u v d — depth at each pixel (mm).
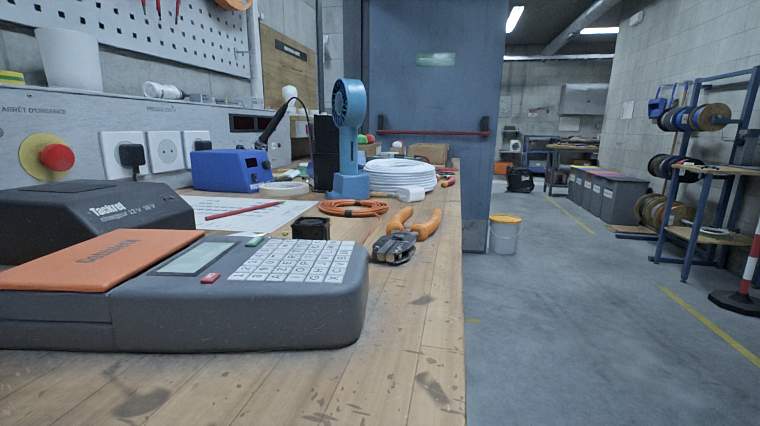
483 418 1298
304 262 252
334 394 191
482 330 1864
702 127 2641
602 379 1511
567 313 2051
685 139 3178
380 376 205
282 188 726
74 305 212
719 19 2981
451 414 179
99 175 609
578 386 1468
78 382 197
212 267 244
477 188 2876
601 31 6274
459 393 193
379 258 370
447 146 1523
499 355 1661
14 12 572
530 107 8005
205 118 854
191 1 938
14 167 491
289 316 218
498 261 2838
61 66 568
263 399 187
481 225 2945
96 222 331
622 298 2245
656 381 1505
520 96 8001
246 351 226
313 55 1713
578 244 3291
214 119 886
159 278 226
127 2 762
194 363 214
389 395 191
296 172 972
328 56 3004
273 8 1364
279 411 179
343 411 180
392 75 2734
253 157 775
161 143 720
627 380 1508
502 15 2555
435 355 225
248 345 221
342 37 2944
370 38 2686
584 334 1842
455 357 223
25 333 218
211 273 228
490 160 2811
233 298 213
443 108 2753
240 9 1050
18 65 593
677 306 2153
